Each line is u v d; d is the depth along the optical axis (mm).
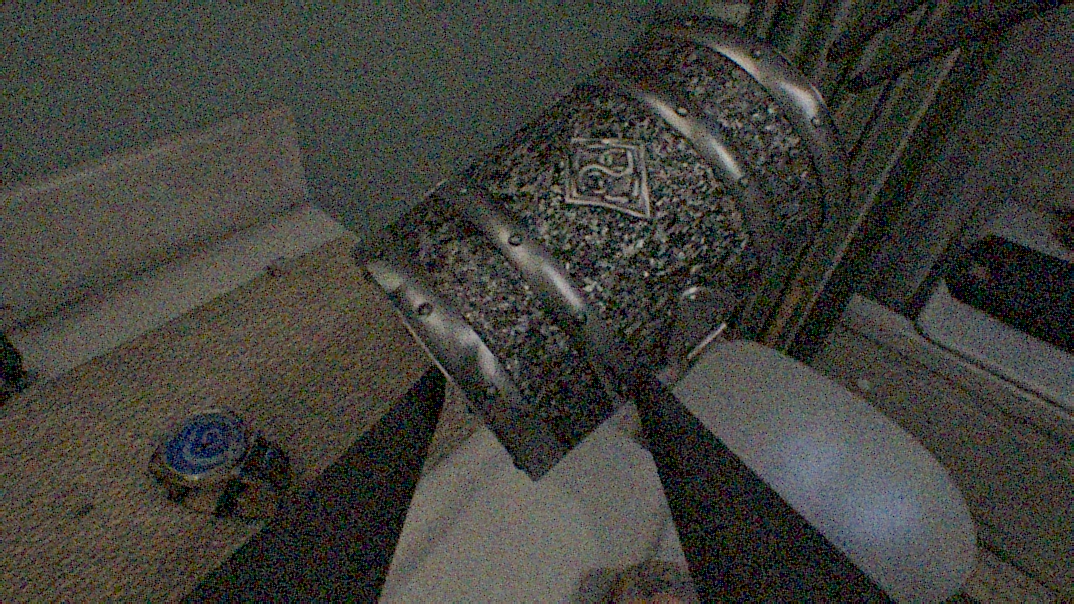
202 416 290
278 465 289
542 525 329
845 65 882
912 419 1201
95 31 370
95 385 366
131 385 368
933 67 793
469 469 350
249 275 457
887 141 870
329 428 358
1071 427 1007
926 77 803
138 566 291
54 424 344
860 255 1087
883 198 1016
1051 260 1260
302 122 514
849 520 790
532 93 742
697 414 899
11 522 301
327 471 110
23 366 377
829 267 1031
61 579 284
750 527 93
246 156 466
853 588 80
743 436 876
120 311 419
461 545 317
